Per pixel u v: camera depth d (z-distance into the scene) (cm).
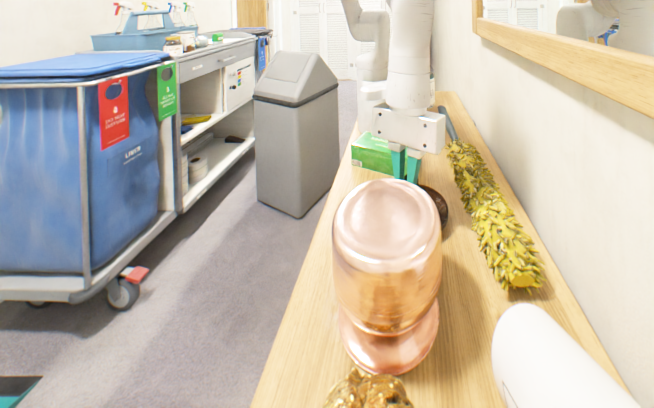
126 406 74.9
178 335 90.7
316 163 148.3
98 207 91.7
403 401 21.6
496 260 32.4
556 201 37.1
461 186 44.5
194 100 152.4
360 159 55.3
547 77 38.5
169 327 93.0
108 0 144.1
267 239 126.5
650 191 22.7
